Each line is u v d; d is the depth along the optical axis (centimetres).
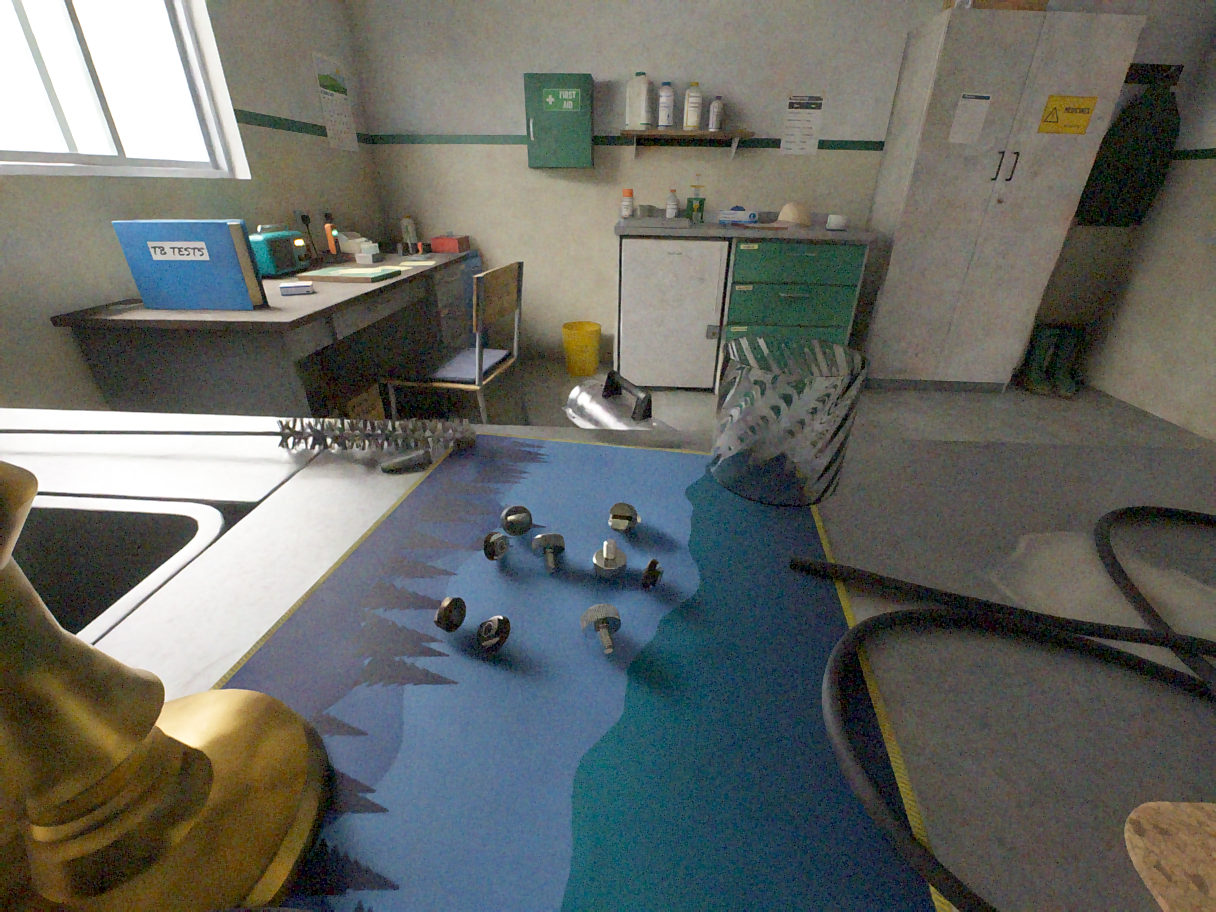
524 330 337.9
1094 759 16.2
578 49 265.0
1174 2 242.0
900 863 13.4
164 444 35.2
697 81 269.1
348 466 32.8
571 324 319.6
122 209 150.8
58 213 133.4
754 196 293.8
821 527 27.1
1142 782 15.5
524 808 14.5
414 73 273.3
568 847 13.7
